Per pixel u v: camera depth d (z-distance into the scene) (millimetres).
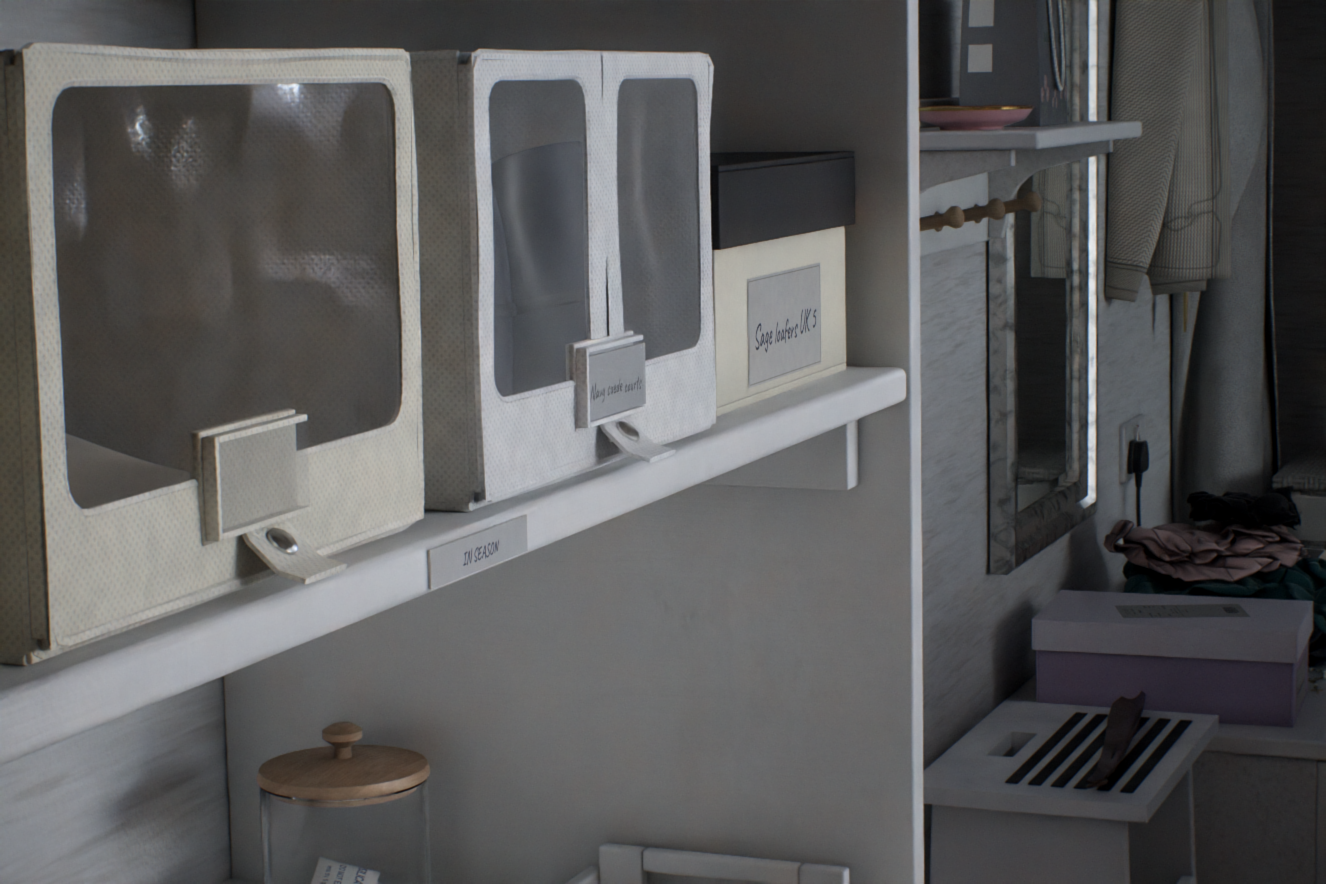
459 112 903
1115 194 3670
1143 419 3923
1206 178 3705
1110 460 3763
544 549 1456
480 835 1494
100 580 704
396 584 845
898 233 1356
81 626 697
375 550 851
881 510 1379
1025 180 3025
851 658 1396
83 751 1418
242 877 1559
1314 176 4464
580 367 983
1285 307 4511
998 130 2581
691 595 1426
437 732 1496
